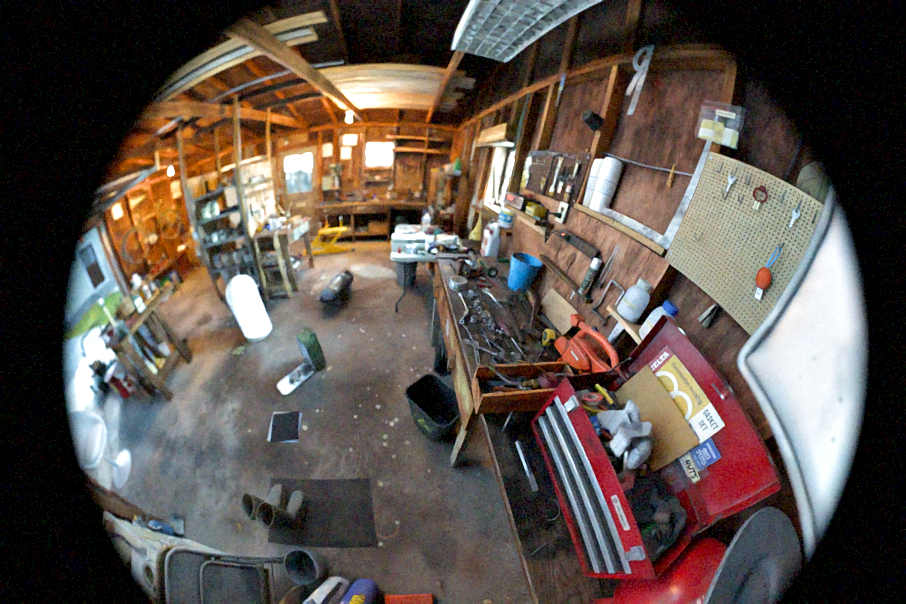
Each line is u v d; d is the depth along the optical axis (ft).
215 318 6.227
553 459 1.930
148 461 1.792
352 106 5.907
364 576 2.640
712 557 0.511
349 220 13.361
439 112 8.672
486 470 4.730
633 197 2.214
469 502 4.147
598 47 1.244
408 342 7.237
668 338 1.527
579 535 1.423
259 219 6.216
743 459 0.731
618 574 0.886
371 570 2.766
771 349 0.386
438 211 9.153
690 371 1.310
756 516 0.379
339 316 7.596
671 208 1.719
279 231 6.565
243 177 4.334
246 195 4.853
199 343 5.156
